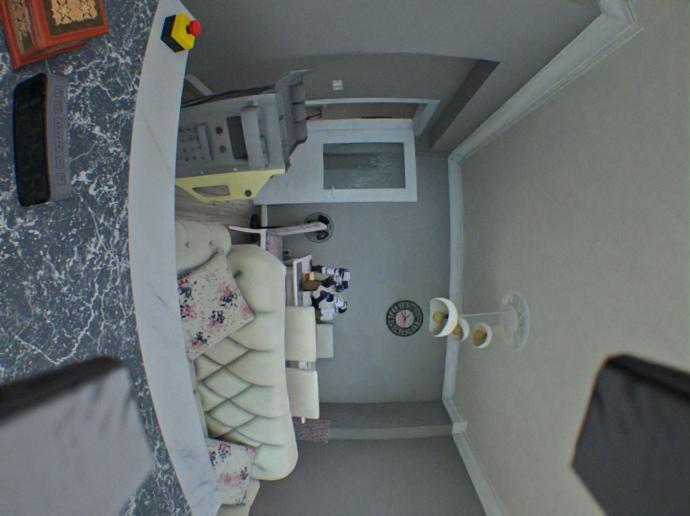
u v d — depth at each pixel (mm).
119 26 355
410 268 3822
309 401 2331
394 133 3414
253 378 1486
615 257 1113
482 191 2944
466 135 2870
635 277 967
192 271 1231
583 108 1245
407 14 1127
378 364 3895
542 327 1796
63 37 201
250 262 1464
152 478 422
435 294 3816
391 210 3808
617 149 1039
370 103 5253
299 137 1646
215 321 1291
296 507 2138
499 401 2336
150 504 387
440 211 3771
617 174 1065
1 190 203
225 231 1453
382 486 2435
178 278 1195
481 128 2576
